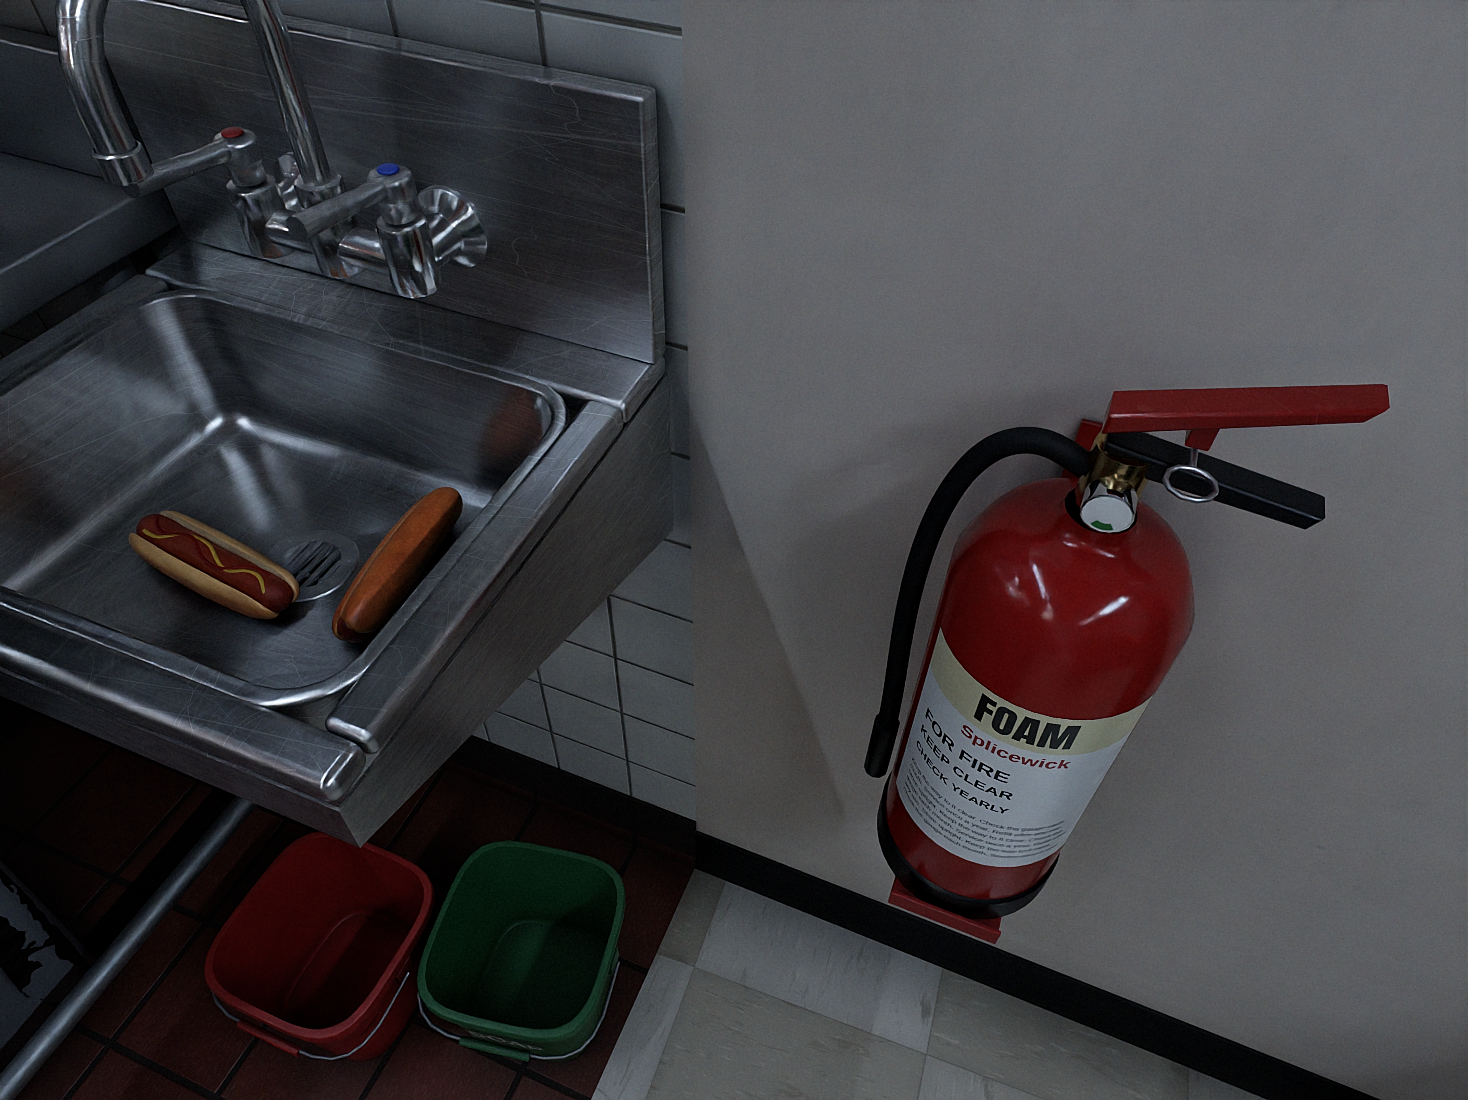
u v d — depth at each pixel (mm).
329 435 808
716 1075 1157
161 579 718
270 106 668
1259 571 651
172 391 785
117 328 723
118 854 1329
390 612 669
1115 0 460
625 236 629
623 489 708
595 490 659
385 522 764
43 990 1115
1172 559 547
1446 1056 963
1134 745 821
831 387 680
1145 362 579
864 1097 1145
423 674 514
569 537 641
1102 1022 1188
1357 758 734
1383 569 615
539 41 585
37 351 691
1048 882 1023
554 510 607
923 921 1192
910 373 647
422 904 1109
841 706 945
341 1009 1194
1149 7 457
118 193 769
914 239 580
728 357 697
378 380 736
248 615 676
